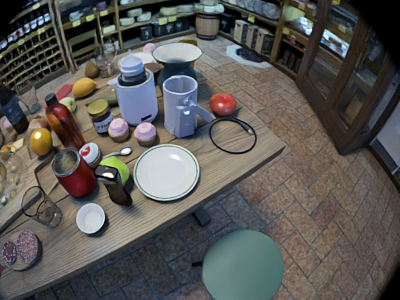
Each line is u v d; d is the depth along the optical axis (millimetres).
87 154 515
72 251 424
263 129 639
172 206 500
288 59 2100
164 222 479
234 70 2157
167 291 1025
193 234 1214
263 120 1731
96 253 428
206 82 764
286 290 1007
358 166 1502
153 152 568
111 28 2056
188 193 519
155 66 719
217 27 2442
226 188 553
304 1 1393
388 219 1193
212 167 560
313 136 1663
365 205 1288
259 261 706
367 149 1628
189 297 1009
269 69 2233
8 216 429
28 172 512
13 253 370
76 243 436
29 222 450
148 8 2393
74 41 1986
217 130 630
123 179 481
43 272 382
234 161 571
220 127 637
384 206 1268
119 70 820
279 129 1683
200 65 2187
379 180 1420
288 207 1308
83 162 450
